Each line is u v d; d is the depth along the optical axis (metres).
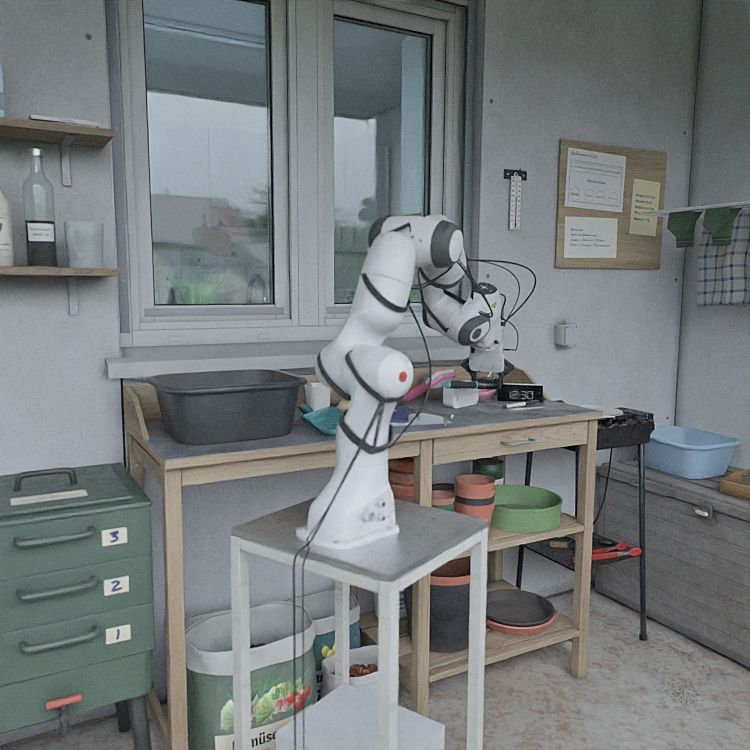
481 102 2.423
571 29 2.567
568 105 2.601
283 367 2.128
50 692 1.534
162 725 1.783
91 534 1.503
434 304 1.923
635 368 2.933
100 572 1.555
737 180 2.778
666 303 2.977
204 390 1.614
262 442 1.703
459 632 2.089
